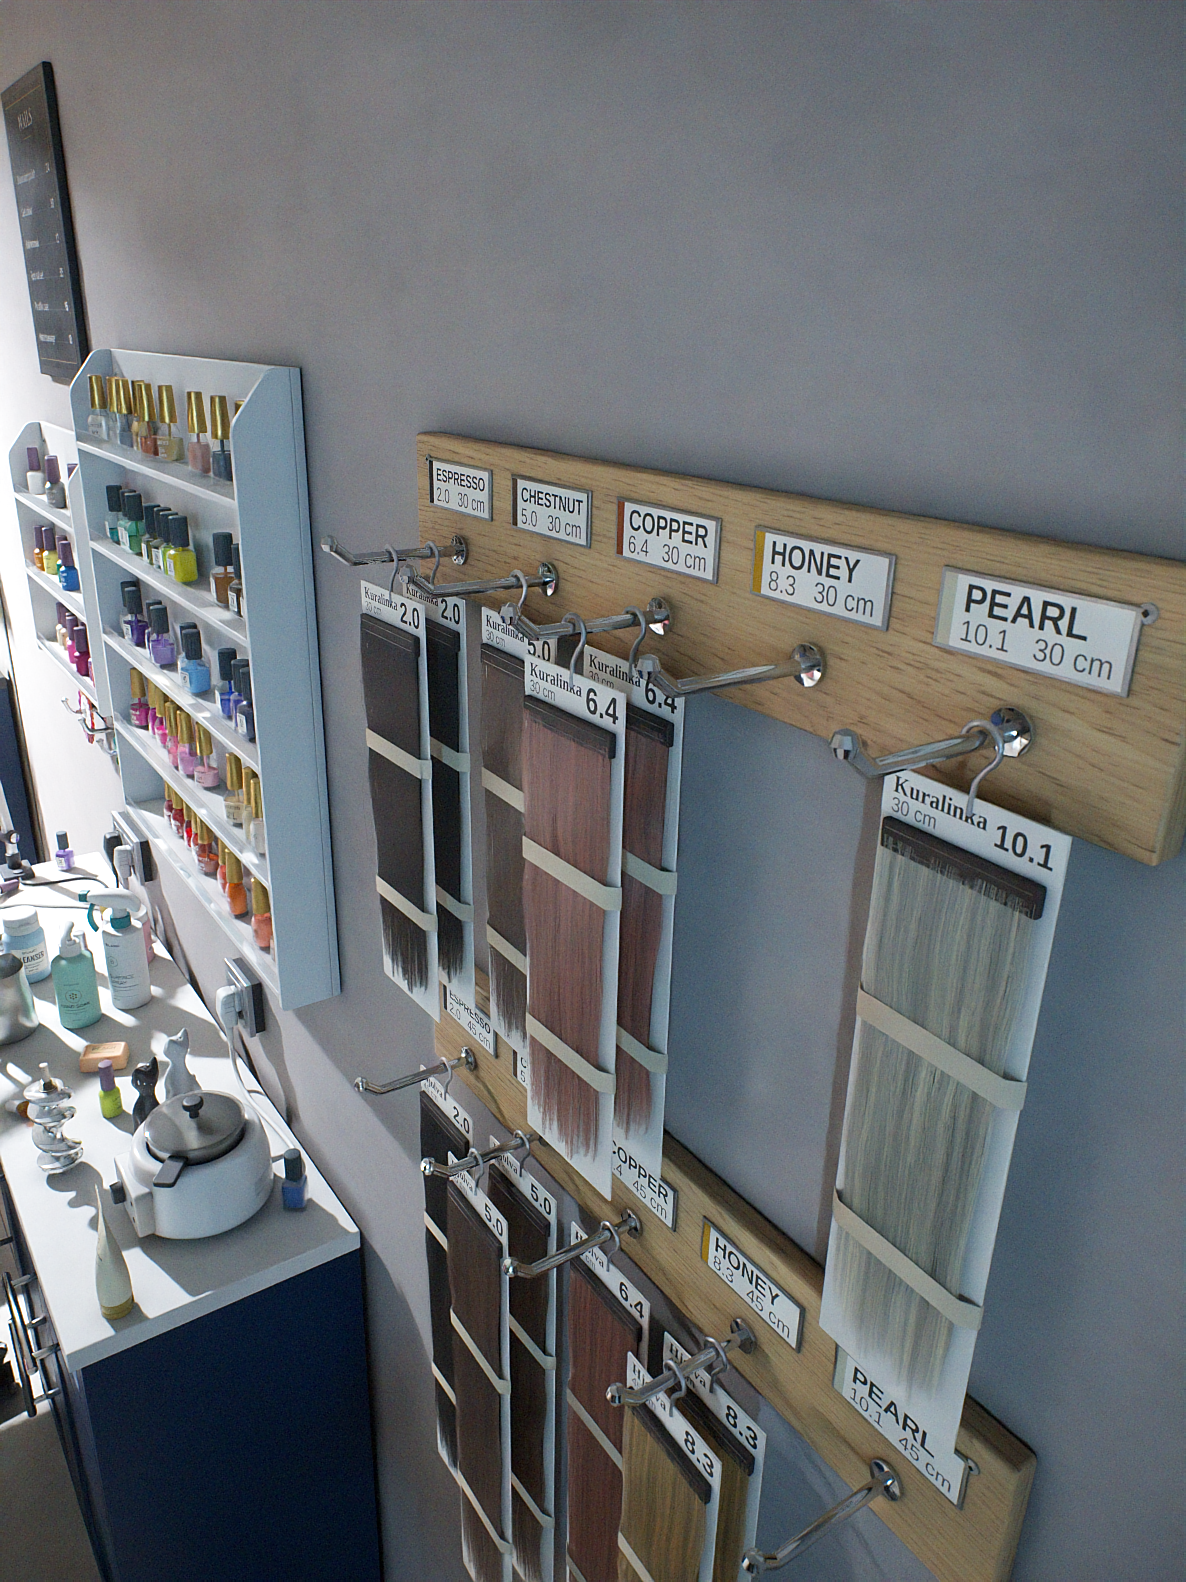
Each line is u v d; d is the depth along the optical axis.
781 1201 0.697
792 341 0.557
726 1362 0.700
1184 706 0.412
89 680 1.867
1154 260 0.410
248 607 1.089
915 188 0.484
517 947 0.817
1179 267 0.403
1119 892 0.469
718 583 0.605
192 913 1.810
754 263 0.567
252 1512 1.417
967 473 0.490
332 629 1.108
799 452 0.567
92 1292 1.266
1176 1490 0.503
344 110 0.886
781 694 0.582
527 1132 0.922
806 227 0.536
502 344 0.767
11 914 1.821
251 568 1.079
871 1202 0.566
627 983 0.708
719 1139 0.738
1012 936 0.461
